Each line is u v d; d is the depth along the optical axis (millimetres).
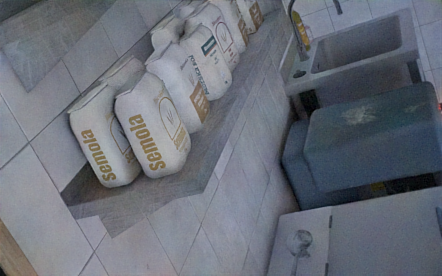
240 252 1633
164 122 882
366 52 2795
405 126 1775
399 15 2625
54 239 944
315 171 1948
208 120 1052
